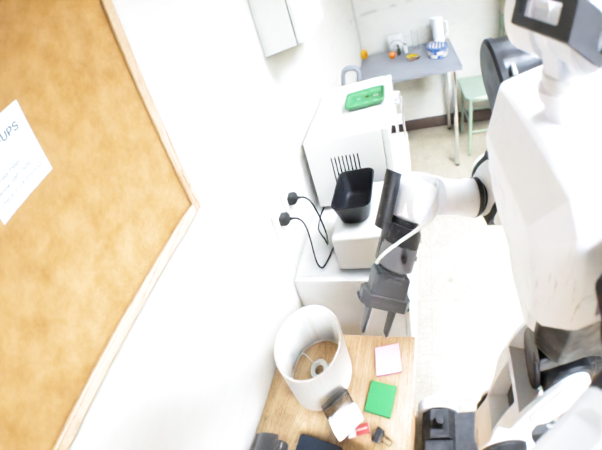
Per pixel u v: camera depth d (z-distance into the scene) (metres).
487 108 2.431
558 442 0.119
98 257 0.420
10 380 0.266
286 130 1.115
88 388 0.370
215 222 0.723
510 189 0.282
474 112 2.641
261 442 0.723
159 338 0.539
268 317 0.923
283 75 1.118
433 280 1.769
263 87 0.972
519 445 0.544
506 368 0.554
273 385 0.895
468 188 0.582
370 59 2.652
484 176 0.603
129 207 0.482
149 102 0.520
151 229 0.526
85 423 0.373
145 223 0.514
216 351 0.691
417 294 1.595
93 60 0.413
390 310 0.601
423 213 0.523
